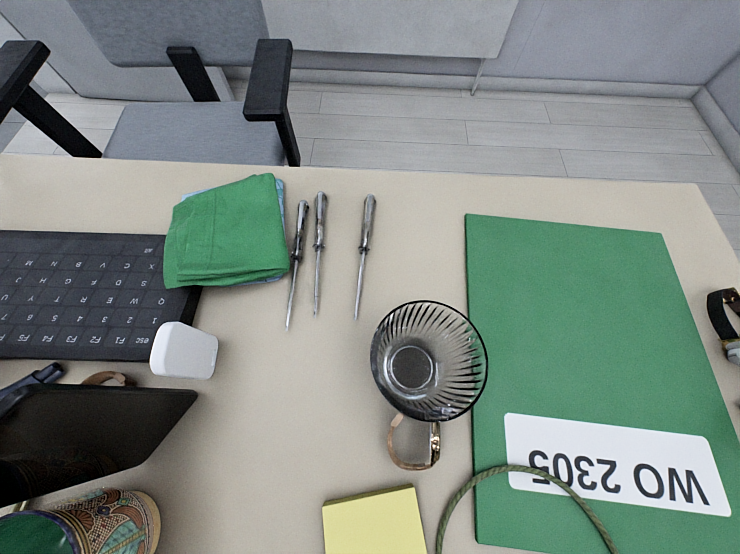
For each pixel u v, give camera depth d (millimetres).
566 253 322
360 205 353
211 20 655
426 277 313
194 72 726
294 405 258
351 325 290
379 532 213
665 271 315
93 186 358
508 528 220
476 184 370
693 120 1537
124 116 757
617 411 255
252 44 698
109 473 204
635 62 1465
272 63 560
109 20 646
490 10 1226
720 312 281
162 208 346
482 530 219
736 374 276
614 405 257
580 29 1346
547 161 1394
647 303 299
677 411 256
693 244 337
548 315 291
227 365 272
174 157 699
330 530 213
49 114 613
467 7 1220
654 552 215
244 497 230
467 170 1361
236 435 248
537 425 250
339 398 261
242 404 258
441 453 245
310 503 229
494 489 230
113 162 375
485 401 257
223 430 249
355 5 1230
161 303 275
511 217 349
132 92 1475
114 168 371
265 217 318
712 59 1438
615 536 219
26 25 1225
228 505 228
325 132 1452
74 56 1330
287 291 304
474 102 1569
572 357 274
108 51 696
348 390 264
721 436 248
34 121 593
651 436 247
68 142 652
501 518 222
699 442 246
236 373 269
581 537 218
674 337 284
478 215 342
